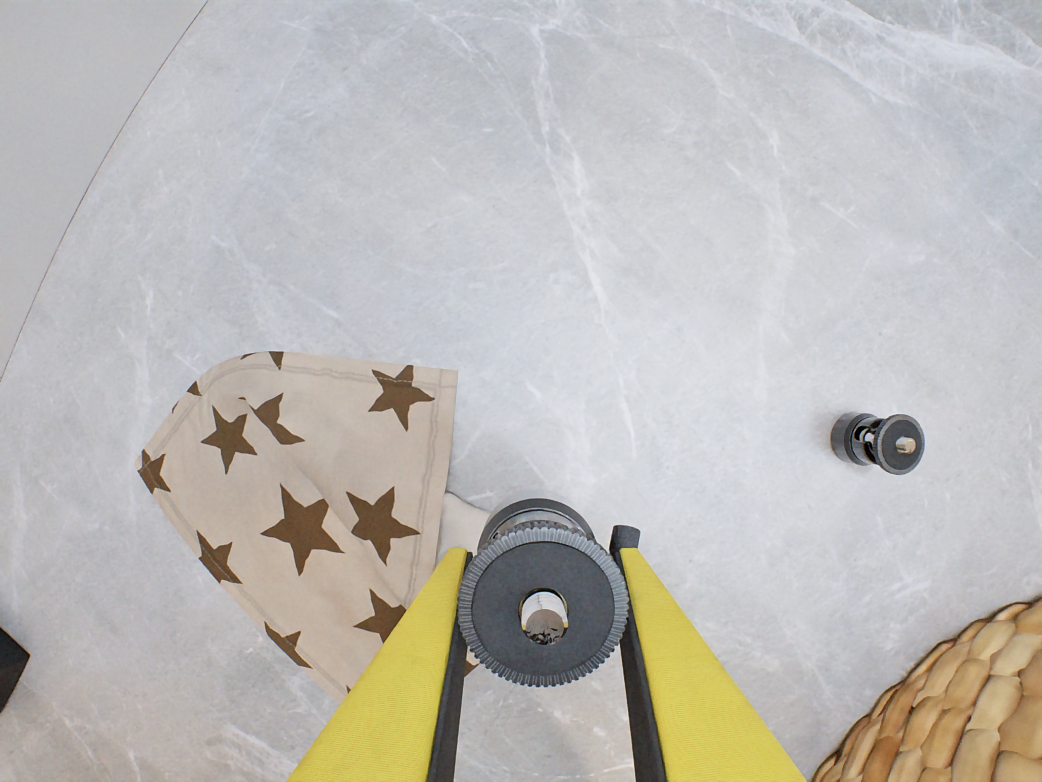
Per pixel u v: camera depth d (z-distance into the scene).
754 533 0.286
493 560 0.090
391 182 0.306
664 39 0.290
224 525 0.315
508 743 0.299
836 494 0.281
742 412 0.287
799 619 0.283
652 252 0.291
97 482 0.328
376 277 0.306
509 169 0.299
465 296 0.301
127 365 0.324
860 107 0.278
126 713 0.328
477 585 0.090
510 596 0.089
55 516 0.333
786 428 0.284
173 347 0.320
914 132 0.274
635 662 0.085
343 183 0.308
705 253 0.288
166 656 0.323
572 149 0.295
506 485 0.299
